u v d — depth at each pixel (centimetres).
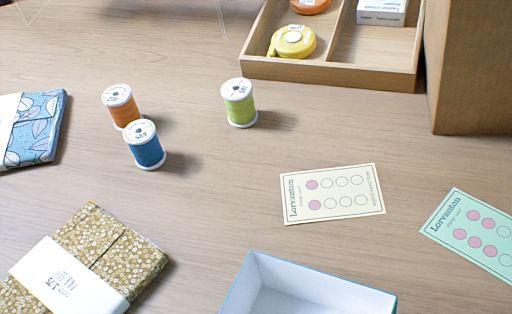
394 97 58.7
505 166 51.0
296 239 49.2
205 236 50.7
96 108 64.1
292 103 60.2
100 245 49.7
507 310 42.3
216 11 73.2
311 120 58.2
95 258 48.9
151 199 54.4
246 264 42.0
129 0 78.0
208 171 55.7
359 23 66.6
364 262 46.8
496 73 47.9
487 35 45.1
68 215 54.5
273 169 54.7
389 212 49.6
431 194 50.2
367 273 46.1
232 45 68.1
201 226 51.5
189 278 48.1
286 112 59.5
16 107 63.8
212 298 46.6
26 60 72.2
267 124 58.7
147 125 54.9
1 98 65.2
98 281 47.3
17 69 71.3
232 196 53.3
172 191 54.7
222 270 48.2
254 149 56.7
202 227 51.4
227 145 57.6
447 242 46.8
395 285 45.1
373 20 65.7
